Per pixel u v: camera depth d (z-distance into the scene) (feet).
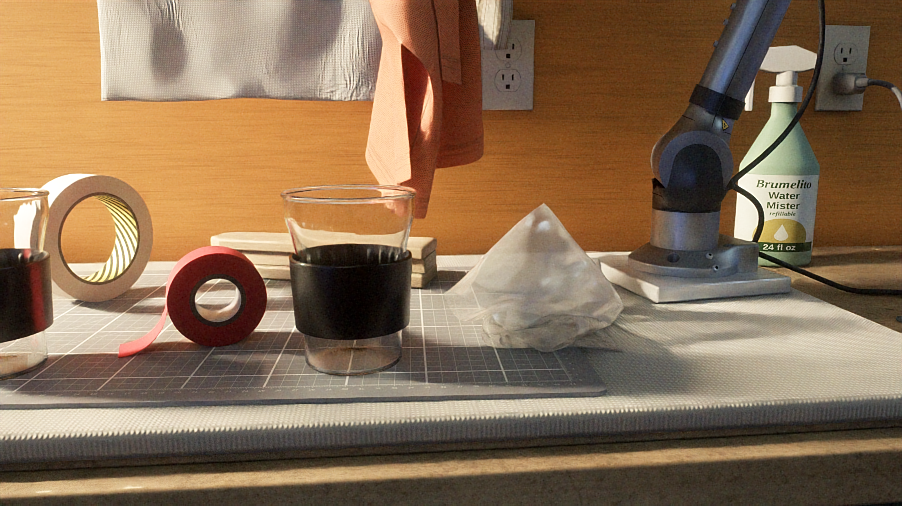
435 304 2.052
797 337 1.779
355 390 1.418
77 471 1.261
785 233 2.886
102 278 2.109
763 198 2.884
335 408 1.357
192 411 1.342
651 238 2.344
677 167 2.120
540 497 1.281
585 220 3.232
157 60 2.618
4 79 2.859
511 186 3.166
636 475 1.293
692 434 1.381
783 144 2.851
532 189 3.178
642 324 1.891
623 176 3.211
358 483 1.239
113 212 2.179
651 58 3.121
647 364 1.591
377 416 1.321
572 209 3.215
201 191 3.028
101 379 1.474
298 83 2.700
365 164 3.079
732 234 3.320
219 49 2.638
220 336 1.676
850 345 1.716
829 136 3.278
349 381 1.465
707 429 1.380
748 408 1.379
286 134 3.020
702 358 1.629
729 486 1.318
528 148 3.141
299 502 1.234
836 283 2.469
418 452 1.329
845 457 1.333
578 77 3.104
